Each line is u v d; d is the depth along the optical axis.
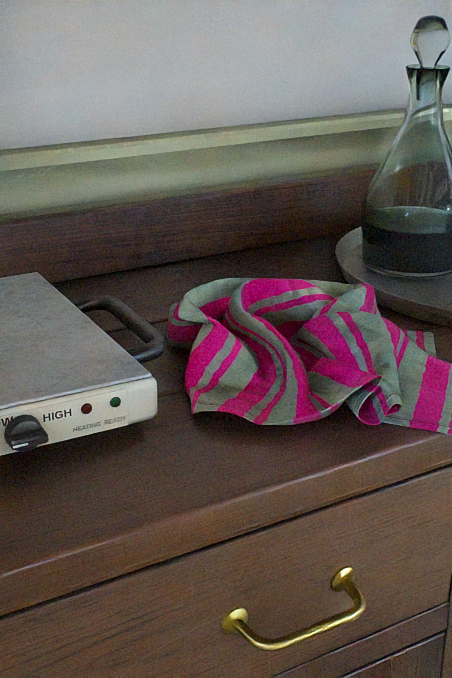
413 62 1.182
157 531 0.587
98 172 0.997
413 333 0.861
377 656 0.780
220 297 0.824
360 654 0.768
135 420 0.675
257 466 0.647
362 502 0.707
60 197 0.985
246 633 0.664
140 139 1.006
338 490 0.657
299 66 1.099
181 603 0.647
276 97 1.098
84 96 0.980
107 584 0.610
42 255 0.959
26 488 0.620
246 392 0.746
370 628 0.762
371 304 0.824
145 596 0.629
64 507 0.599
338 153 1.150
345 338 0.763
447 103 1.232
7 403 0.628
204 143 1.035
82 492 0.616
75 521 0.585
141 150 1.000
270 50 1.073
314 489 0.645
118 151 0.987
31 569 0.548
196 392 0.725
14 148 0.960
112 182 1.011
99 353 0.704
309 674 0.744
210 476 0.635
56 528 0.578
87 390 0.654
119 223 0.992
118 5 0.966
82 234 0.974
